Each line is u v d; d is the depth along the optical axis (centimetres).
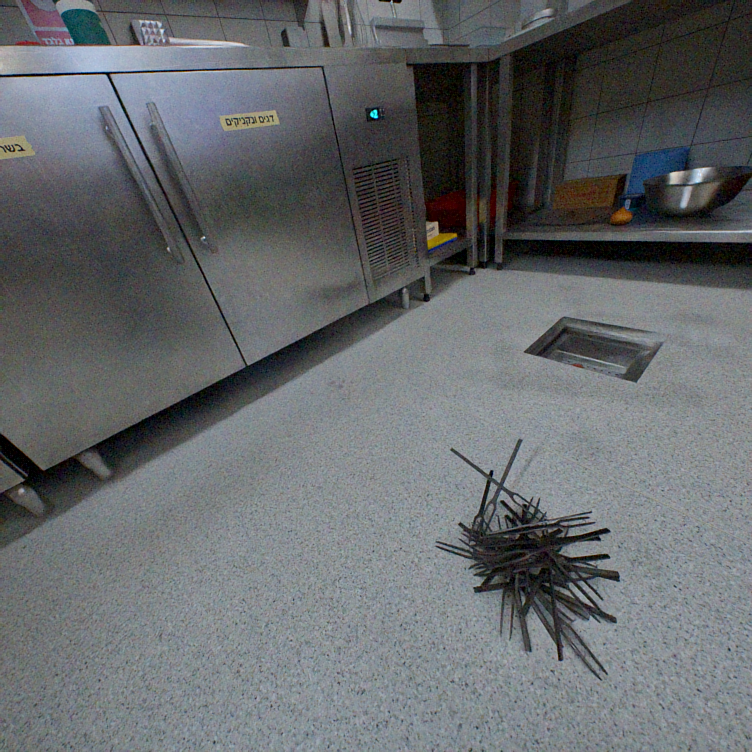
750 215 109.9
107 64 61.5
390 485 70.2
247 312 94.0
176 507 76.9
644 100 145.5
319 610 52.6
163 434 103.5
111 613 58.8
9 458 71.8
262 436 92.8
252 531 67.4
